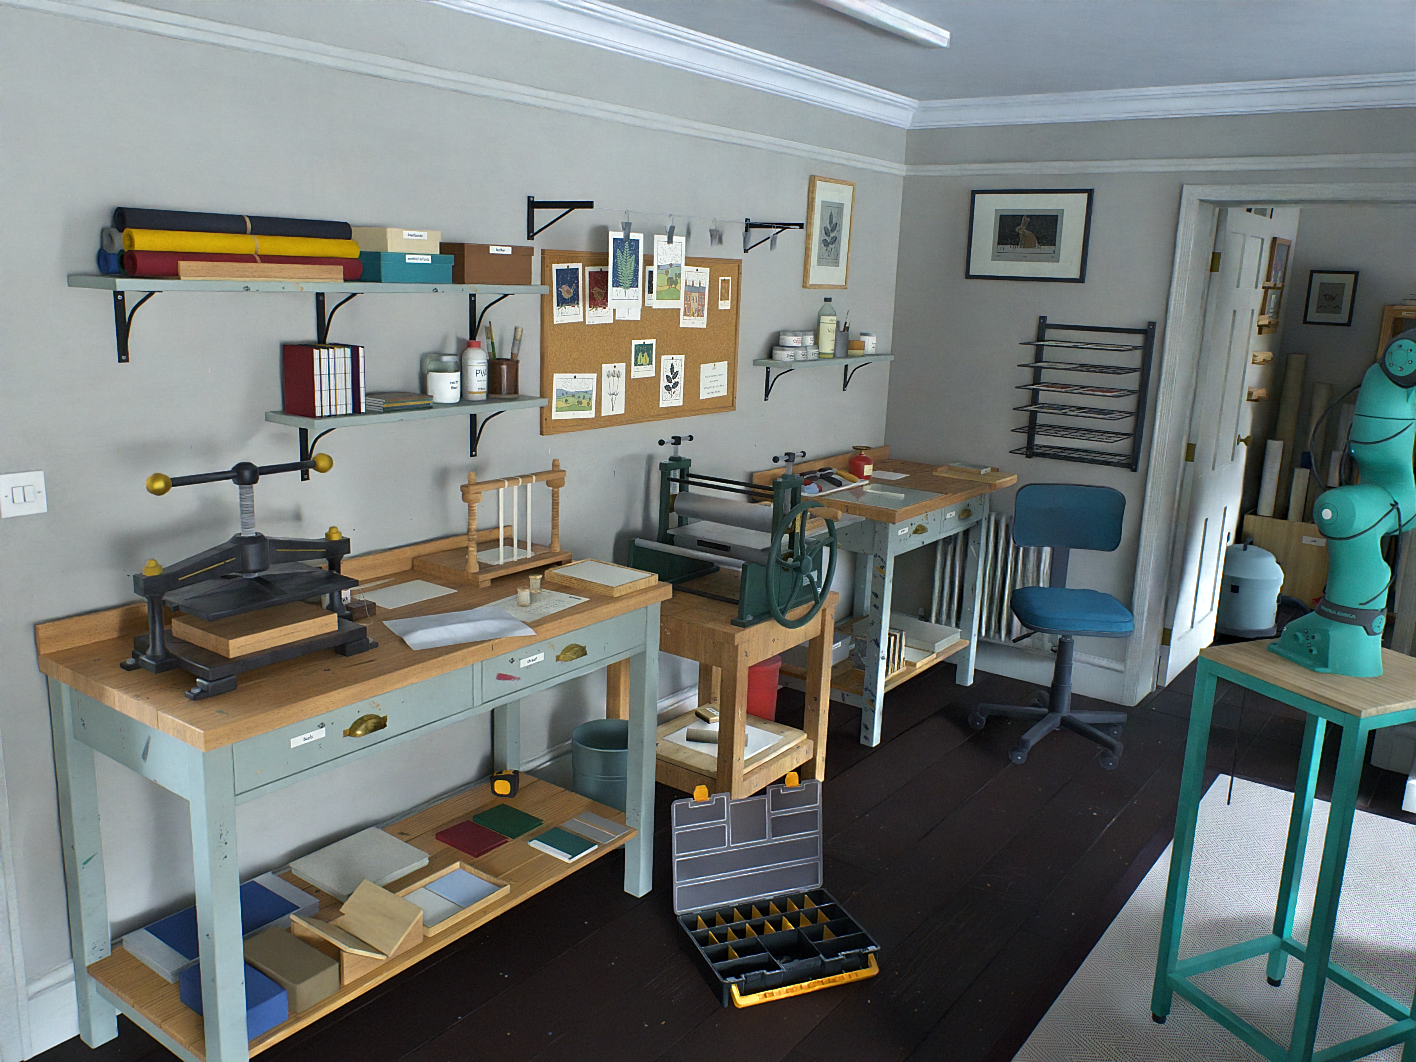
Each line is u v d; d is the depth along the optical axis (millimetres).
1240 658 2429
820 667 3756
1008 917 3097
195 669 2116
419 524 3073
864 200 4704
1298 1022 2317
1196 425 4662
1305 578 6233
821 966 2775
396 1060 2456
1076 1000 2740
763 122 4049
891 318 5056
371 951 2423
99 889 2408
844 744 4198
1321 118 3986
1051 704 4254
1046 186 4583
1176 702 4748
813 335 4305
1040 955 2927
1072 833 3583
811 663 3774
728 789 3418
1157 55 3624
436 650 2395
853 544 4116
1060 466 4722
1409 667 2412
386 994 2675
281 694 2125
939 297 4924
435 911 2644
